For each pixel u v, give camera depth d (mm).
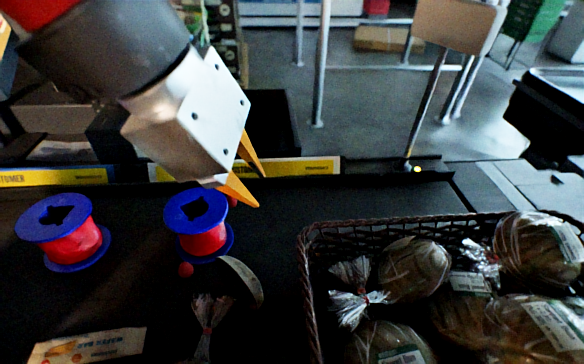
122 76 189
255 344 382
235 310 413
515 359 288
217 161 240
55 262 446
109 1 164
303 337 389
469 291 368
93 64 181
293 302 424
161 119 209
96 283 437
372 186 611
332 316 404
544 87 969
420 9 469
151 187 568
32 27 166
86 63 181
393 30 4136
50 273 447
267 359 369
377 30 4114
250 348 378
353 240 431
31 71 805
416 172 606
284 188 599
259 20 4209
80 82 207
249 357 370
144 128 217
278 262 472
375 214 554
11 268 452
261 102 1159
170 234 507
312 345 296
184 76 212
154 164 570
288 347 380
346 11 4236
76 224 415
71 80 208
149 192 576
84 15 162
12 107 667
